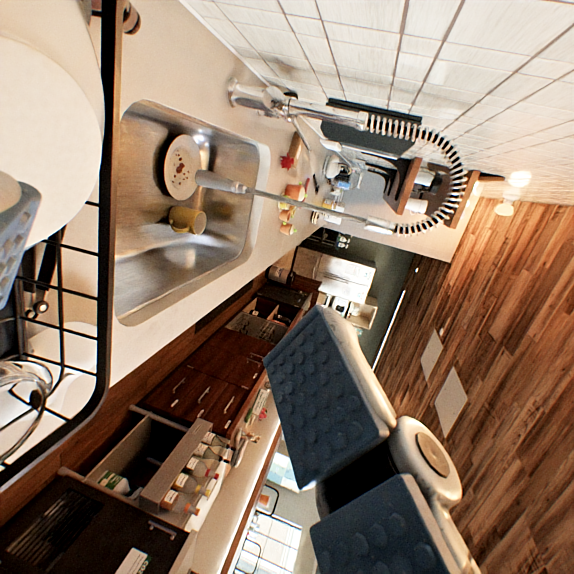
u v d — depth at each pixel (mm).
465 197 1526
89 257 434
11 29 104
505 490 1813
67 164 142
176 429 2220
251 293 4372
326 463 59
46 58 112
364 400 57
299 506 8735
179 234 1066
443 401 2992
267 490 8946
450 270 4000
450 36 373
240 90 637
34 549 1447
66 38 129
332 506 60
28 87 112
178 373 2570
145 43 416
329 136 829
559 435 1560
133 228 842
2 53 100
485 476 2030
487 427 2174
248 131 797
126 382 2085
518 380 2002
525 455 1743
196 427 2029
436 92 573
